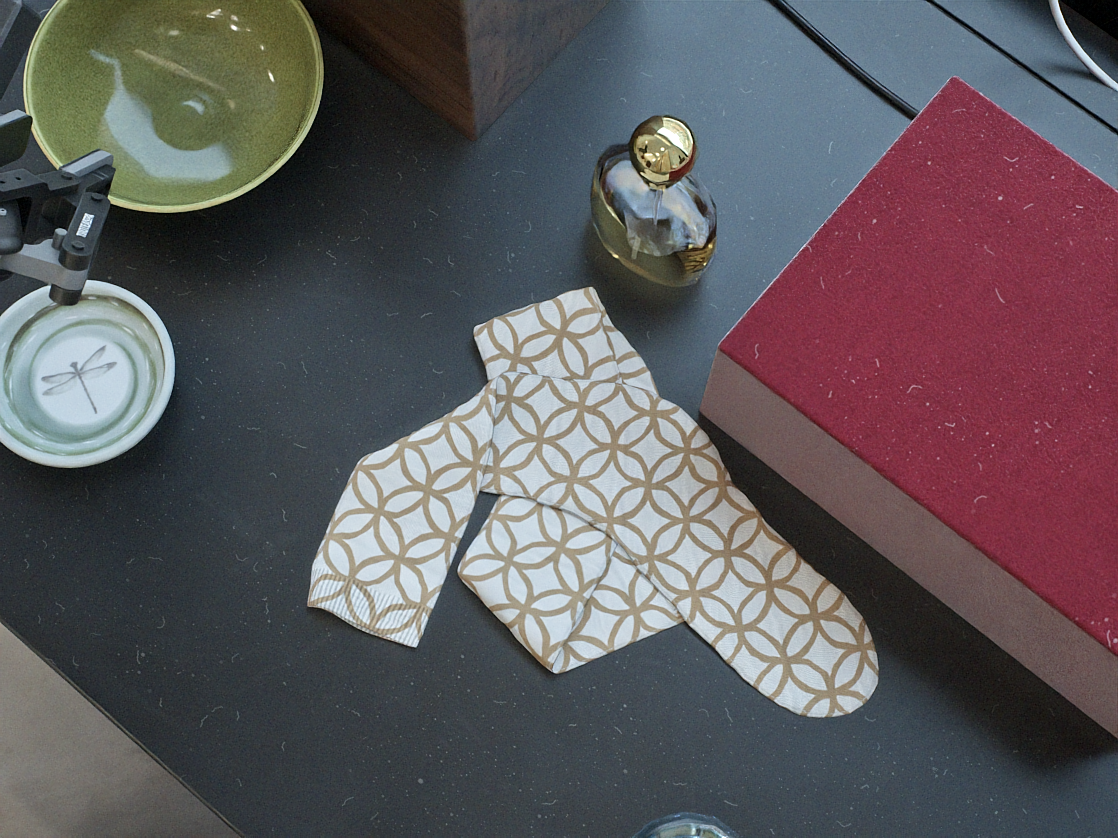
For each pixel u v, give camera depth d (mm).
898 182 821
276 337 900
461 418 872
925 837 828
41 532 867
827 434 786
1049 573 765
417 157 931
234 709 842
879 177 821
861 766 837
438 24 836
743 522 867
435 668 849
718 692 847
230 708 842
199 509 872
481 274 912
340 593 852
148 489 875
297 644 852
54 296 712
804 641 853
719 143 936
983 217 816
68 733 1384
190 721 840
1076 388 791
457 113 913
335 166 929
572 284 910
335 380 893
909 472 778
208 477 877
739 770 836
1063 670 816
